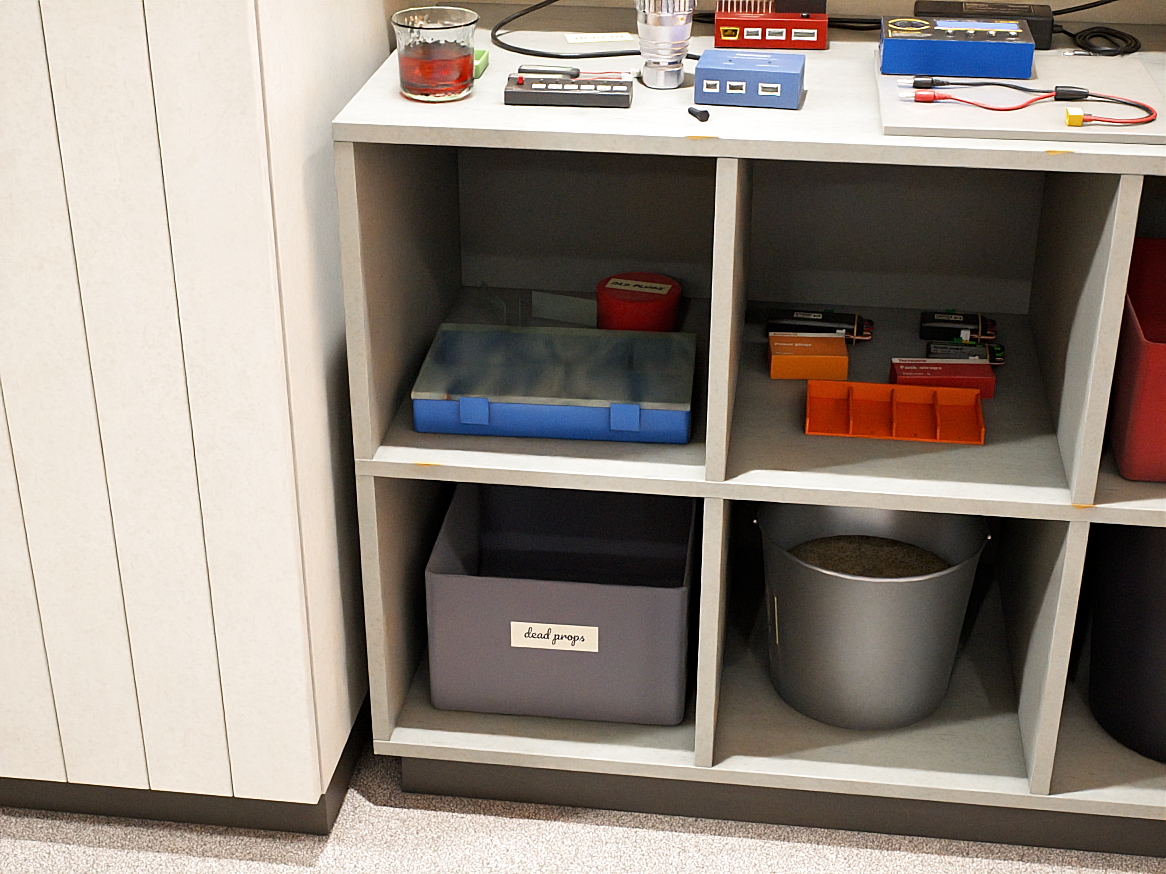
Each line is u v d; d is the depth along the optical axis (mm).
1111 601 1755
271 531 1594
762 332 1931
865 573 1871
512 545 2101
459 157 1981
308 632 1665
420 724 1840
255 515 1589
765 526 1852
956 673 1924
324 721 1734
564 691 1829
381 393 1683
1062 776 1763
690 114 1531
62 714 1725
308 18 1530
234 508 1588
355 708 1859
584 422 1688
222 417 1546
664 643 1787
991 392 1777
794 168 1936
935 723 1842
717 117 1523
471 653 1820
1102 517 1588
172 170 1445
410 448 1684
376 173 1610
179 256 1480
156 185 1453
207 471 1574
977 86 1578
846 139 1468
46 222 1482
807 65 1675
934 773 1767
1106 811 1734
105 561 1634
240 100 1409
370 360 1631
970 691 1894
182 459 1572
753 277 2000
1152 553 1677
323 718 1729
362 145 1553
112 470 1587
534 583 1772
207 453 1565
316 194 1590
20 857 1788
